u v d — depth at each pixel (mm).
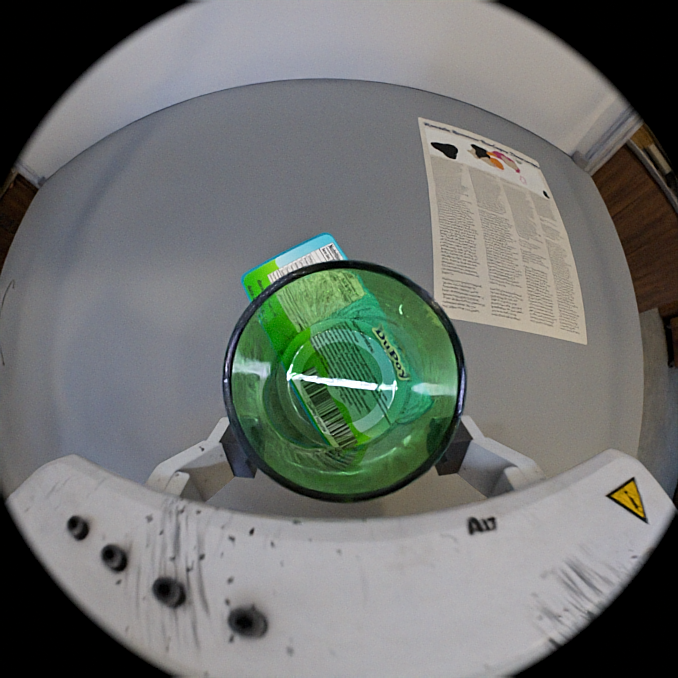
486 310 189
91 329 180
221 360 178
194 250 194
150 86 189
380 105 240
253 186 207
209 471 68
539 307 191
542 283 196
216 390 174
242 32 139
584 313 193
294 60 217
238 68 217
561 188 230
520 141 245
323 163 213
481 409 175
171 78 192
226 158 216
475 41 125
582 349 186
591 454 166
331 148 218
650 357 975
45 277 192
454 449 75
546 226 209
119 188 215
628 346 189
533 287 194
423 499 163
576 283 199
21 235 219
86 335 178
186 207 203
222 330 182
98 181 224
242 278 171
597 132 160
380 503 162
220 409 172
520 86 174
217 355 179
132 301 185
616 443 166
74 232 204
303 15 123
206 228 198
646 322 1029
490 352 183
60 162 242
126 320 182
